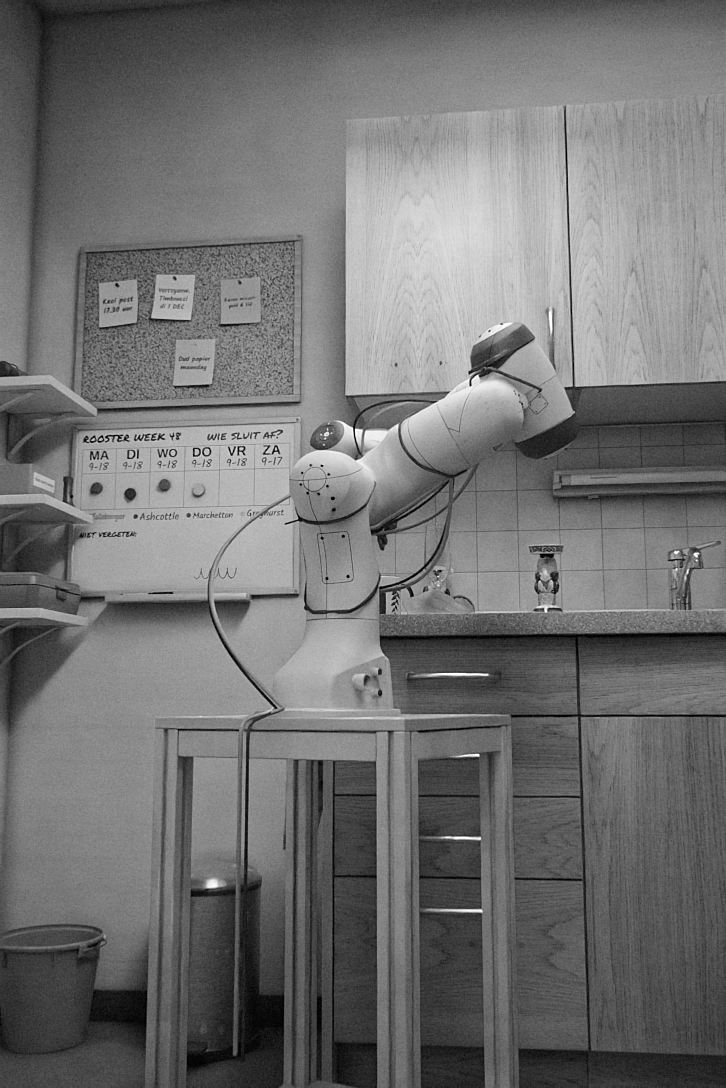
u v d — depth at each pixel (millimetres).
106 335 2706
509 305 2264
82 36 2857
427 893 1851
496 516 2513
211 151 2759
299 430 2602
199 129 2773
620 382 2209
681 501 2465
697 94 2621
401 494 1561
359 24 2762
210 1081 2057
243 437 2621
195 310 2686
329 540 1498
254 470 2604
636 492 2443
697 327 2207
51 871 2525
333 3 2781
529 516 2503
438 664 1908
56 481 2673
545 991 1803
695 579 2435
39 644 2613
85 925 2446
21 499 2343
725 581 2426
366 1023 1830
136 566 2604
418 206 2323
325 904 1869
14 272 2670
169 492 2622
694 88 2624
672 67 2640
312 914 1711
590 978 1797
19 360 2688
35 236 2784
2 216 2610
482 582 2493
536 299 2258
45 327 2741
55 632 2613
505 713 1881
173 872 1400
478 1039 1804
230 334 2665
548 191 2292
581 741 1858
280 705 1388
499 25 2714
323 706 1405
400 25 2747
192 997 2180
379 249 2319
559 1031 1791
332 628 1496
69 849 2527
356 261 2321
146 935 2475
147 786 2527
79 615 2612
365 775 1894
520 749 1868
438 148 2338
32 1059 2186
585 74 2665
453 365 2259
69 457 2678
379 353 2283
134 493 2623
